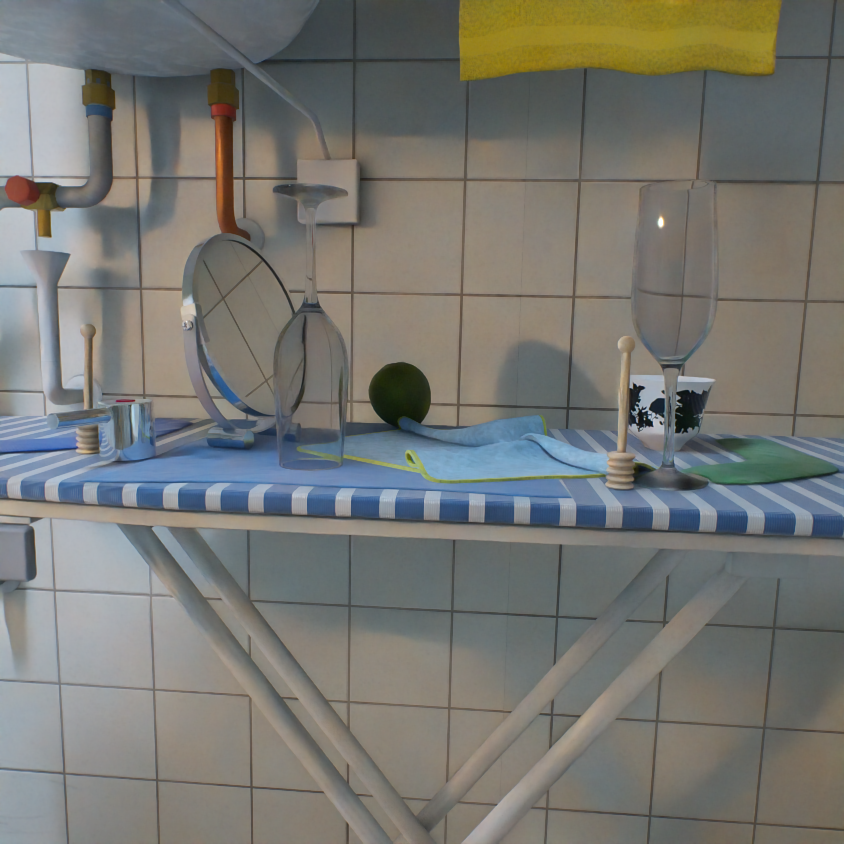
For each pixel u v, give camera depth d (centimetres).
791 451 67.4
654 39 64.4
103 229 97.7
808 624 97.6
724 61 64.5
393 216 94.4
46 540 104.9
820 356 92.6
